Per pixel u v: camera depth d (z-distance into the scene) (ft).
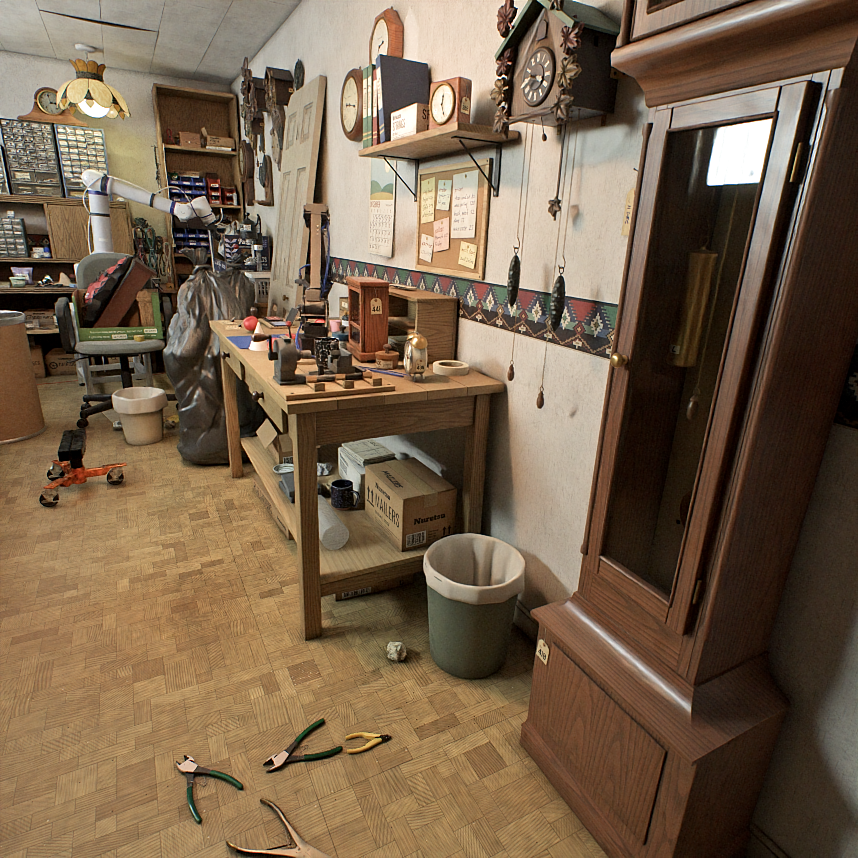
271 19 10.352
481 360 5.886
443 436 6.841
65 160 13.979
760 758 3.370
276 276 11.045
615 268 4.135
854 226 2.466
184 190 14.779
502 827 3.844
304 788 4.050
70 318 11.039
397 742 4.450
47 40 12.178
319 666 5.188
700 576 2.954
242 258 10.305
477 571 5.545
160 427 10.290
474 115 5.469
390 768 4.231
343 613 5.921
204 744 4.356
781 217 2.362
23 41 12.326
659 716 3.134
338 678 5.059
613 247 4.127
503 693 4.977
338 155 8.821
